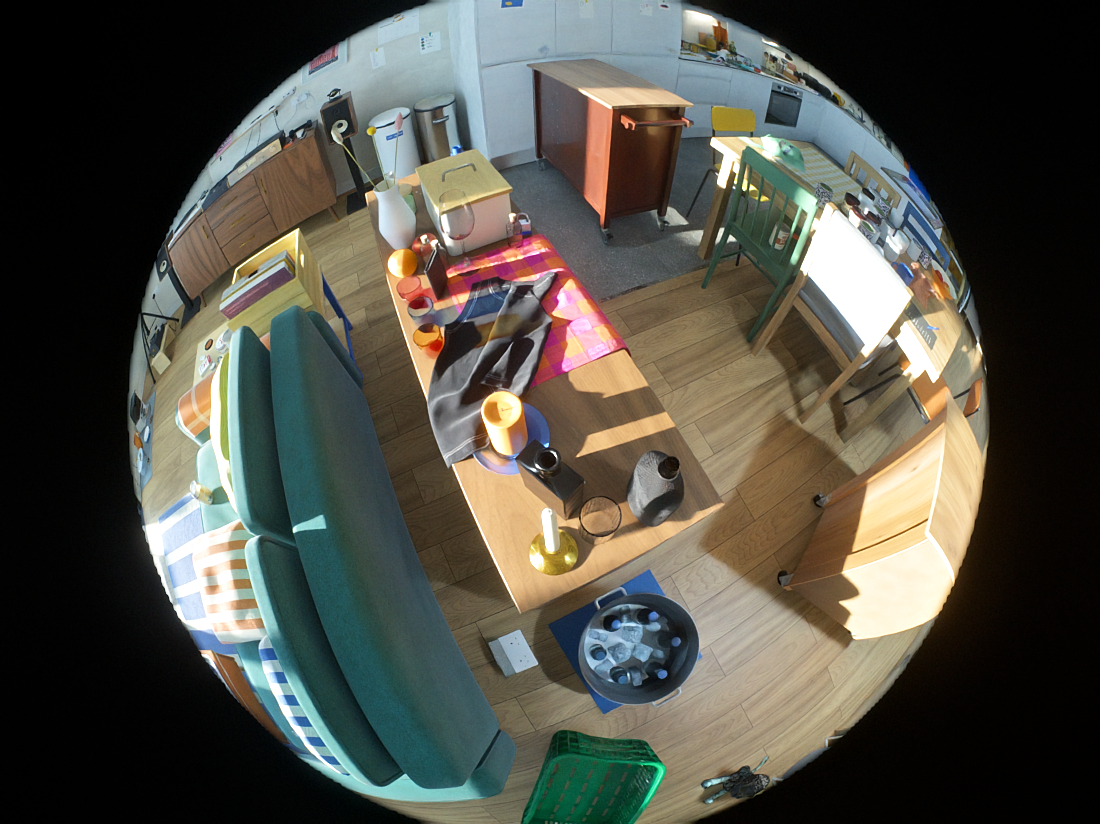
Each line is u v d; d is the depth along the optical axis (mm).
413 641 821
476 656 1274
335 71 1520
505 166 2526
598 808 927
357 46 1378
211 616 735
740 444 1627
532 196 2364
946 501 570
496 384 839
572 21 1513
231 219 1729
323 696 550
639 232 2199
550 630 1323
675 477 571
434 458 1611
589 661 1253
